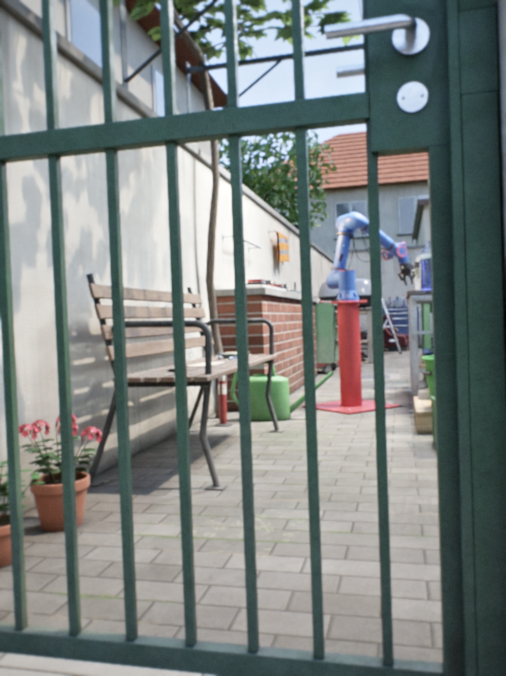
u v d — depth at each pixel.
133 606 1.023
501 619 0.846
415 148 0.889
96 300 2.394
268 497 2.170
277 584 1.454
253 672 0.969
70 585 1.048
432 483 2.272
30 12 2.159
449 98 0.842
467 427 0.848
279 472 2.519
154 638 1.030
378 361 0.915
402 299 11.711
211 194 3.929
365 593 1.390
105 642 1.028
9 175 2.063
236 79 0.953
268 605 1.349
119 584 1.487
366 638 1.196
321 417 3.872
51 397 2.269
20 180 2.122
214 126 0.955
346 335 4.185
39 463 1.851
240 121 0.945
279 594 1.401
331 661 0.941
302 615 1.298
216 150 3.946
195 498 2.191
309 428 0.942
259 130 0.940
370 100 0.894
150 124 0.980
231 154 0.957
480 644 0.853
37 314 2.197
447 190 0.873
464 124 0.836
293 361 5.296
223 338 4.248
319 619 0.948
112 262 1.010
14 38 2.113
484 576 0.849
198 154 3.950
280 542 1.726
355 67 0.978
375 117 0.893
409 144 0.883
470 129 0.835
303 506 2.051
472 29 0.830
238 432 3.457
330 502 2.084
